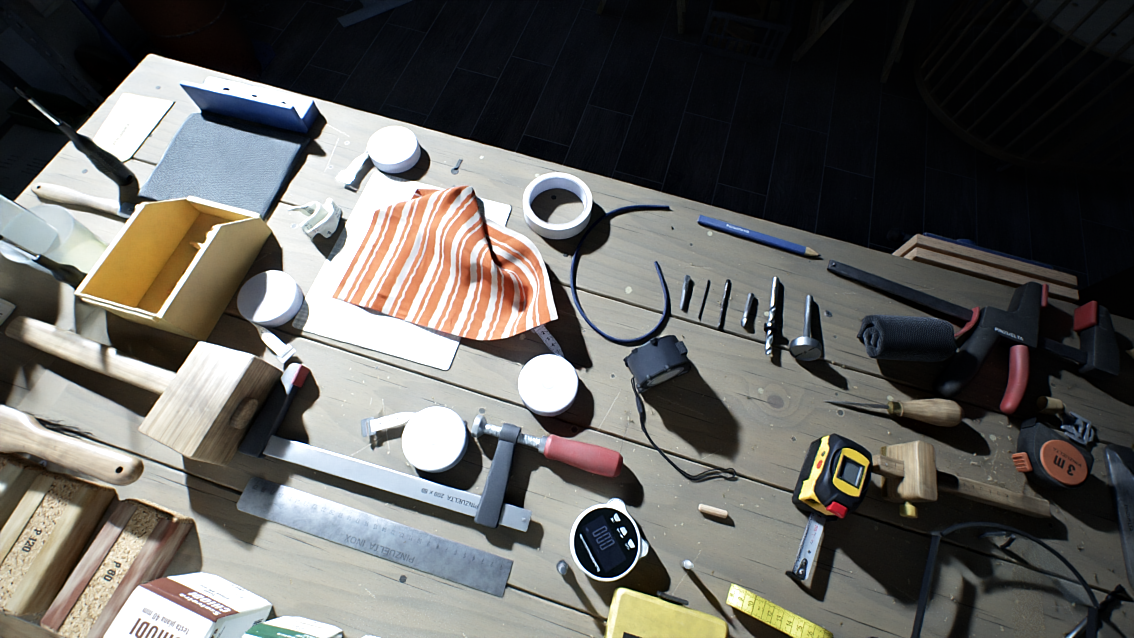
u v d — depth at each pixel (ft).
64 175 2.279
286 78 6.051
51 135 4.953
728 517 1.799
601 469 1.769
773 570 1.737
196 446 1.640
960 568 1.759
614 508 1.720
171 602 1.383
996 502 1.771
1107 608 1.724
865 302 2.159
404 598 1.667
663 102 6.099
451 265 2.115
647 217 2.294
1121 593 1.744
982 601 1.720
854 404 1.958
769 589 1.713
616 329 2.071
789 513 1.812
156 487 1.776
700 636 1.566
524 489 1.814
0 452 1.725
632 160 5.734
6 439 1.634
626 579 1.711
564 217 2.279
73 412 1.868
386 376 1.961
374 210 2.253
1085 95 6.383
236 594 1.582
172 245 2.121
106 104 2.449
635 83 6.208
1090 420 1.985
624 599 1.599
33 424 1.663
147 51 6.149
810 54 6.511
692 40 6.542
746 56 6.346
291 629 1.479
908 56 6.557
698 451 1.888
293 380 1.873
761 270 2.204
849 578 1.735
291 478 1.803
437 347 2.009
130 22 5.988
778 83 6.289
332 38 6.341
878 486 1.859
